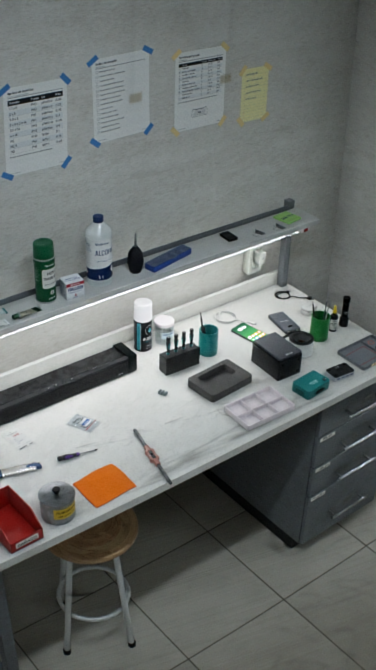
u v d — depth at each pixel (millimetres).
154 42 2718
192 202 3146
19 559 2331
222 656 2998
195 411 2878
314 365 3119
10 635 2528
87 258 2794
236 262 3441
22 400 2794
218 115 3031
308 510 3270
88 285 2843
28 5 2383
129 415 2849
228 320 3353
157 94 2823
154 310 3275
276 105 3186
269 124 3208
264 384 3015
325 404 2945
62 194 2772
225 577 3315
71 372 2932
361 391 3114
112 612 3150
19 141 2580
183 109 2920
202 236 3147
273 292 3541
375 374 3083
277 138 3269
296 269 3698
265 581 3301
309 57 3177
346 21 3210
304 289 3796
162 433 2778
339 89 3360
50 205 2762
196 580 3297
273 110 3188
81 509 2479
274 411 2878
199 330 3111
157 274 2917
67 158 2718
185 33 2776
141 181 2953
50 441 2726
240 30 2913
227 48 2914
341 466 3275
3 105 2487
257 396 2932
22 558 2337
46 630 3064
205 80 2921
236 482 3593
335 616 3159
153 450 2687
